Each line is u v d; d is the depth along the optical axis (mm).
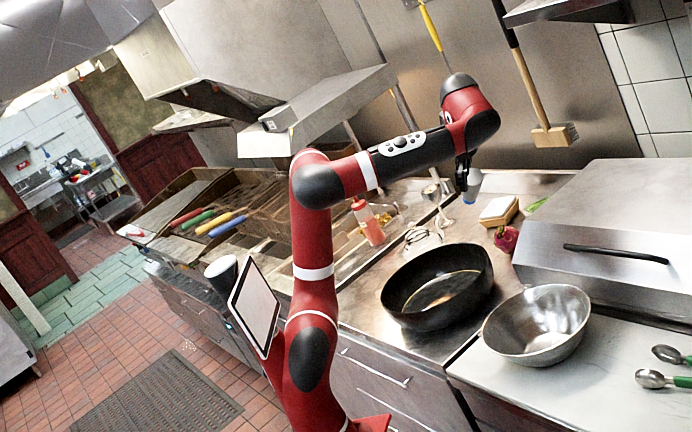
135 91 8705
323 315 1673
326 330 1635
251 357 3683
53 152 12466
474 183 1809
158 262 4613
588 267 1498
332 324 1672
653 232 1381
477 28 2149
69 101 12548
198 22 2540
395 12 2424
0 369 5762
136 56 2994
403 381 1927
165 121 5001
